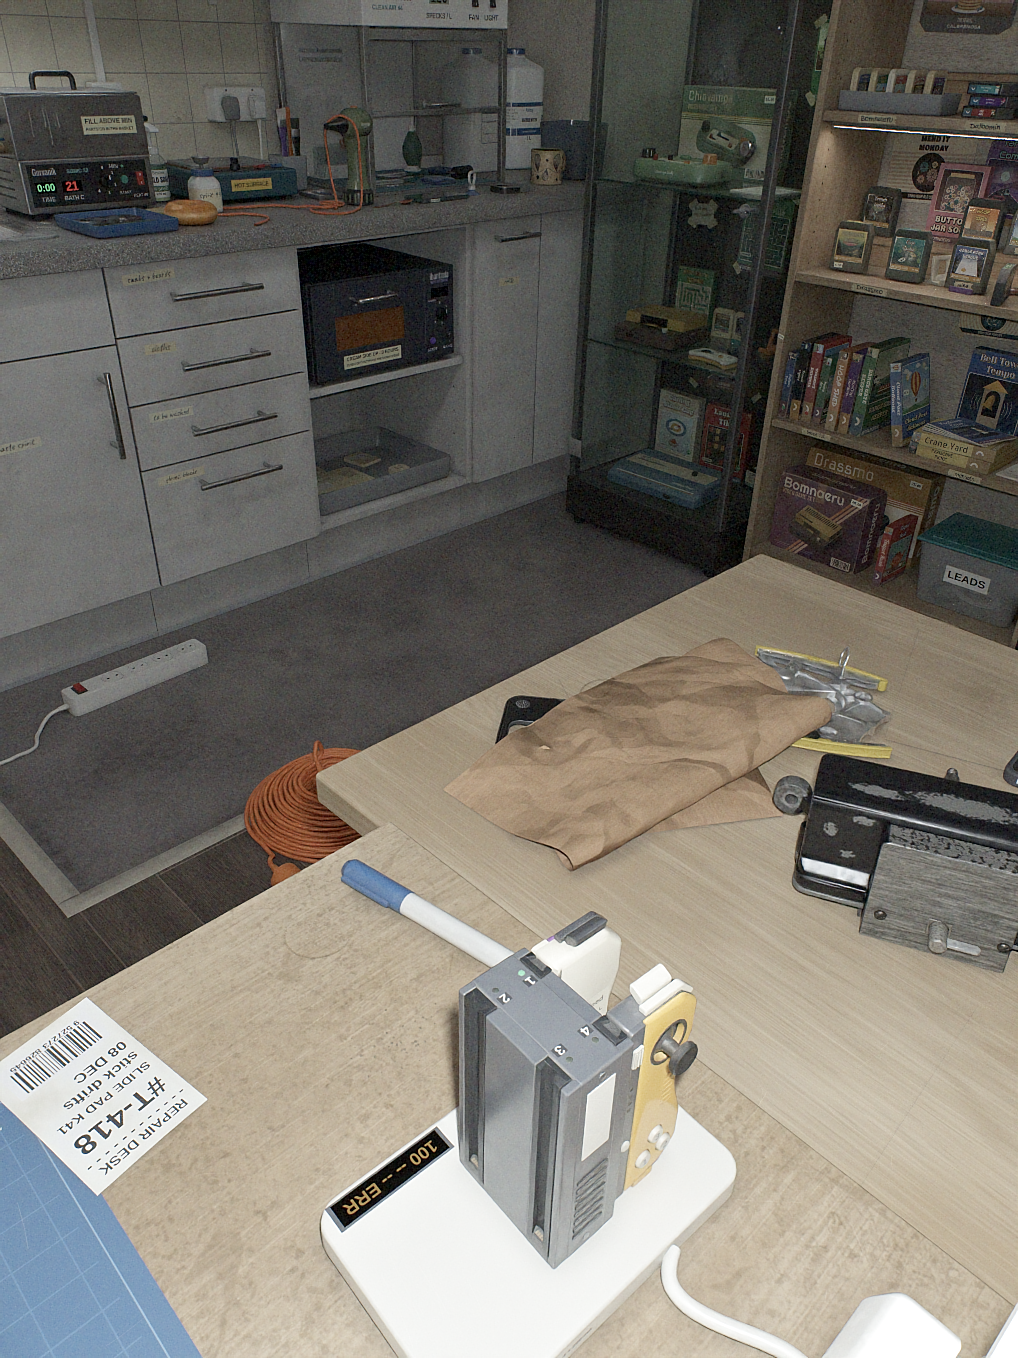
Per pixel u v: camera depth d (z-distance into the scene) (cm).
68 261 184.4
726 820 72.6
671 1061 38.8
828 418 240.4
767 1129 48.1
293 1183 45.4
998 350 227.4
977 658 92.9
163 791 191.6
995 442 219.1
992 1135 52.7
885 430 242.4
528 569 273.8
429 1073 50.2
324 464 288.6
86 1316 40.8
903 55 226.5
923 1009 59.3
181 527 225.5
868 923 63.3
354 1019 52.8
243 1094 49.1
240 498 232.9
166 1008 53.2
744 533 271.3
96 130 205.4
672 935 63.6
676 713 79.1
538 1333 39.0
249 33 250.8
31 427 195.1
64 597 213.2
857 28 211.6
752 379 281.3
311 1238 43.4
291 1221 44.0
